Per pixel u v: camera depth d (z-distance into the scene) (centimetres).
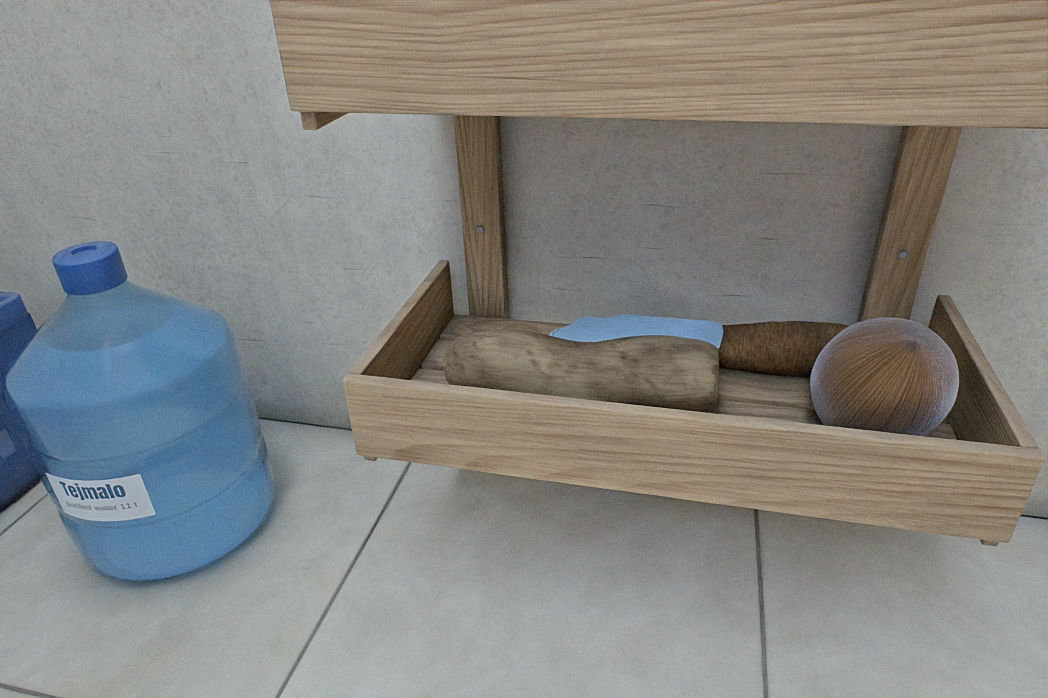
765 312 80.0
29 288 105.1
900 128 67.5
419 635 73.7
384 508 90.1
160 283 98.7
